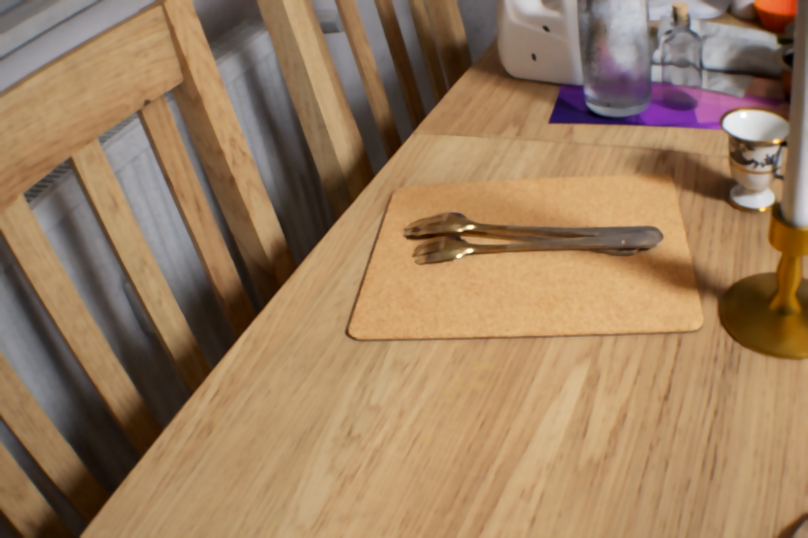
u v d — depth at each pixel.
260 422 0.468
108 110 0.623
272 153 1.395
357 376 0.486
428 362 0.485
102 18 1.137
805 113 0.366
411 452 0.429
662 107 0.704
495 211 0.603
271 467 0.437
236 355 0.523
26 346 0.949
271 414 0.472
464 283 0.538
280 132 1.404
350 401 0.470
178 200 0.712
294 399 0.479
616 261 0.527
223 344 1.339
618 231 0.545
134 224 0.665
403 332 0.508
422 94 2.227
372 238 0.608
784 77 0.662
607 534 0.362
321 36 0.902
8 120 0.537
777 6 0.849
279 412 0.472
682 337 0.461
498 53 0.876
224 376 0.508
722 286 0.491
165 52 0.662
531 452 0.414
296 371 0.500
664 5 0.934
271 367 0.507
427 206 0.626
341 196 0.935
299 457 0.440
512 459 0.412
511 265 0.544
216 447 0.457
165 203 1.157
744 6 0.862
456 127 0.738
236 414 0.477
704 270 0.507
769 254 0.507
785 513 0.346
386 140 1.038
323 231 1.585
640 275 0.510
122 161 1.061
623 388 0.438
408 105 1.091
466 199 0.624
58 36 1.064
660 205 0.572
